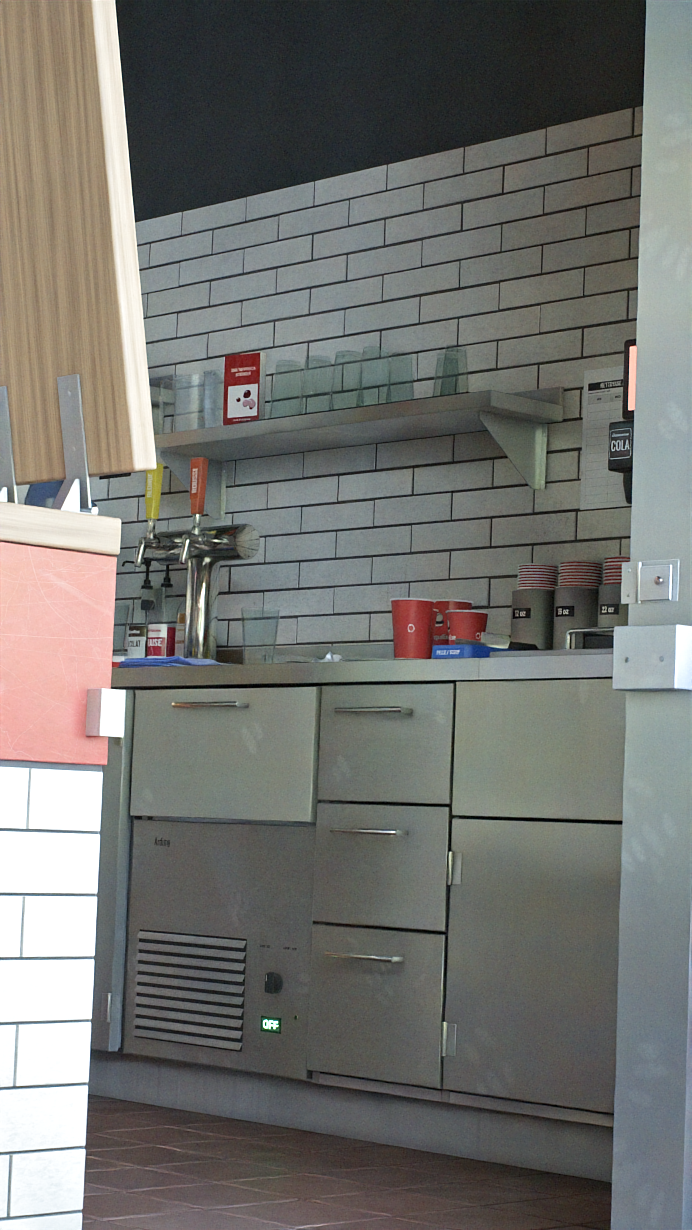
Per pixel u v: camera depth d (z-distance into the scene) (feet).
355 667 15.395
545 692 14.274
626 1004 11.091
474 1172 14.100
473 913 14.517
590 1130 14.028
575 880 13.981
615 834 13.802
